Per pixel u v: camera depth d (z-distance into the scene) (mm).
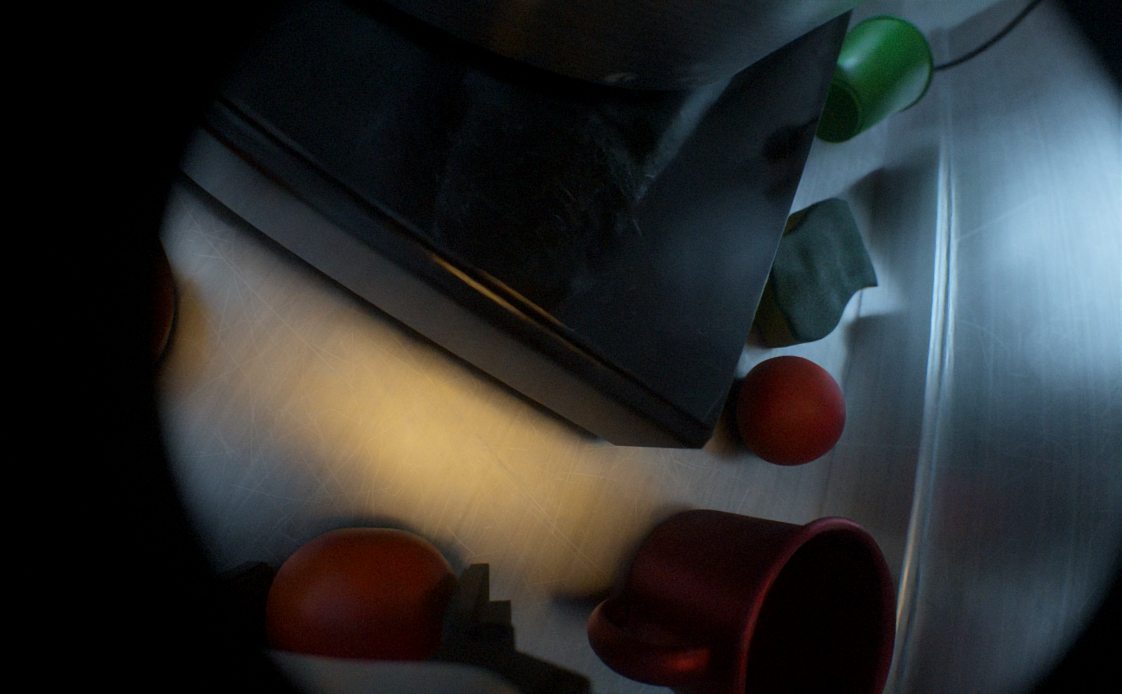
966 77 385
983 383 239
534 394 160
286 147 88
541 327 116
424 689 55
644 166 140
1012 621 168
